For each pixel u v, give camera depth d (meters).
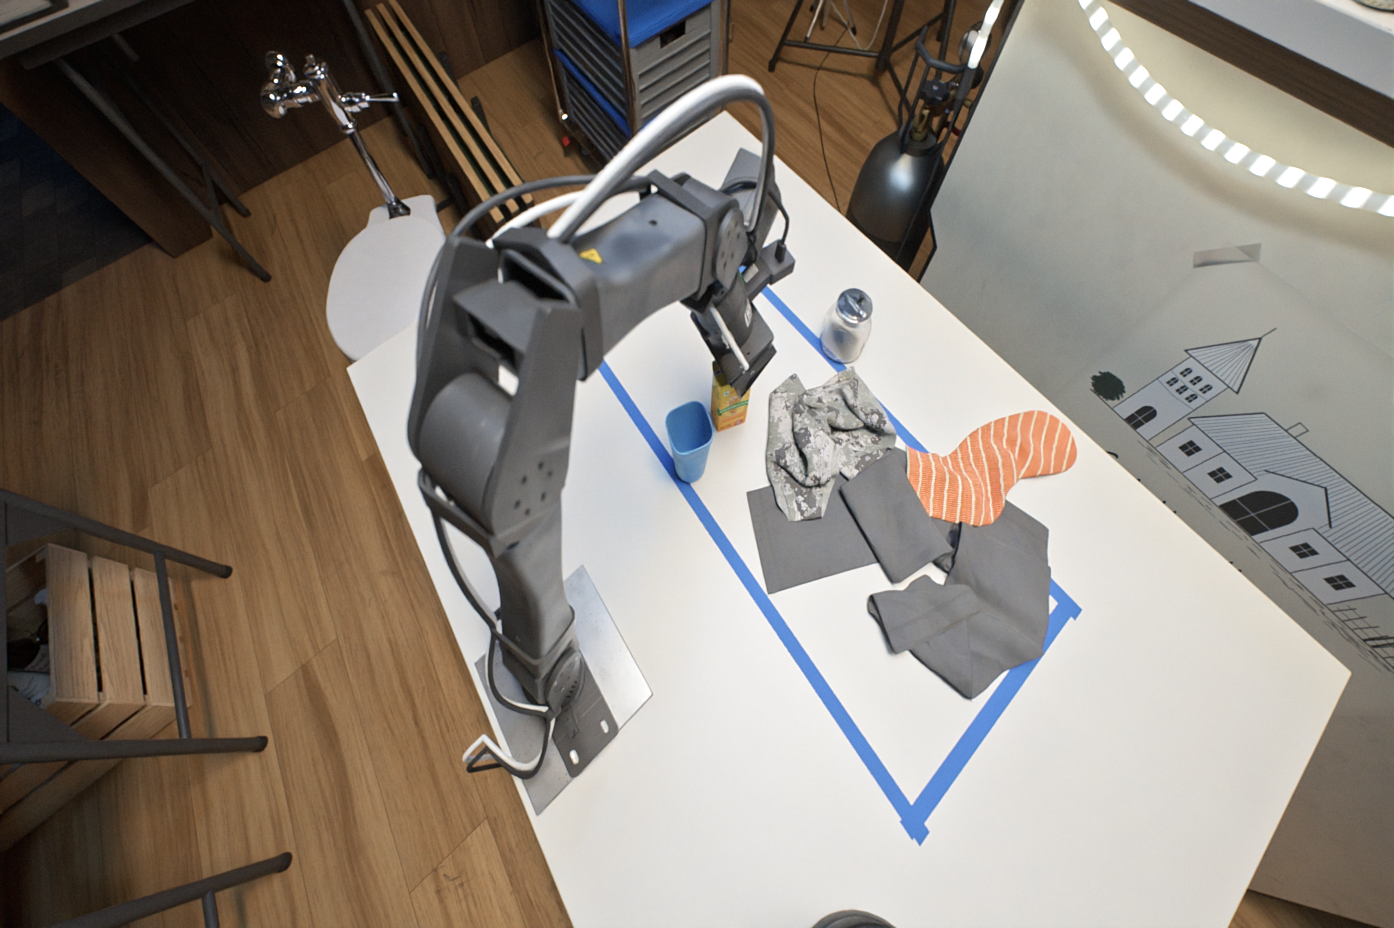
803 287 0.801
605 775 0.538
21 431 1.635
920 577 0.601
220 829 1.154
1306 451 0.595
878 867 0.495
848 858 0.499
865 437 0.684
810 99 2.157
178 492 1.517
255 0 1.761
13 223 2.062
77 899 1.112
